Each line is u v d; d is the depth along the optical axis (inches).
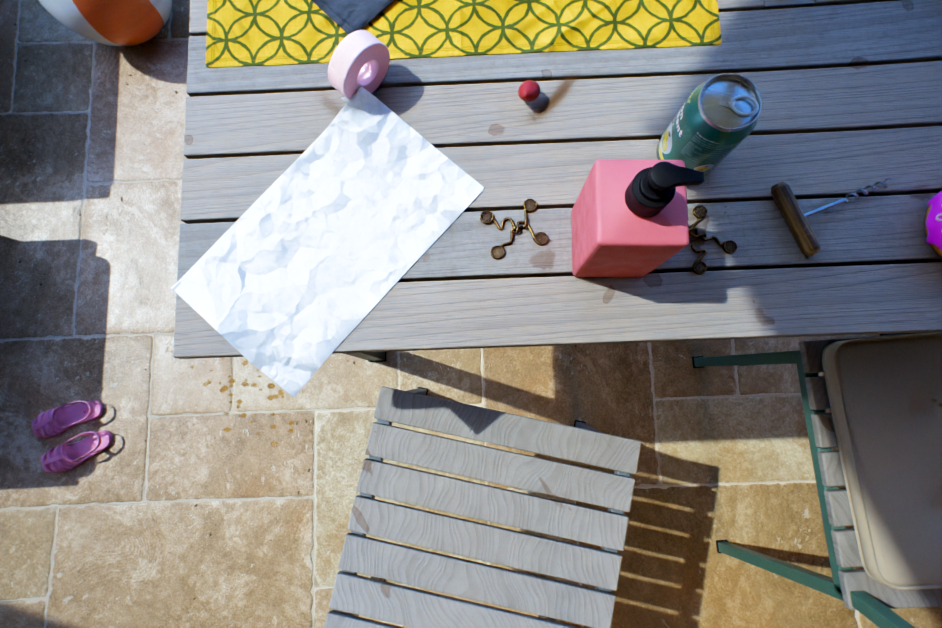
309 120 23.11
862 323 21.29
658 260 18.77
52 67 56.03
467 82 23.41
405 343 21.57
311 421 49.99
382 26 23.68
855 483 30.00
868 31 23.16
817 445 31.74
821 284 21.56
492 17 23.63
